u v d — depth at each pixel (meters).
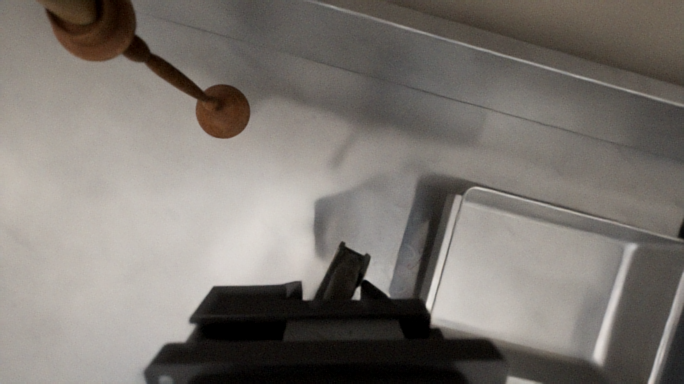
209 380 0.062
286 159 0.248
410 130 0.250
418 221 0.255
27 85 0.237
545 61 0.171
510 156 0.255
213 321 0.079
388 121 0.249
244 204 0.249
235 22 0.211
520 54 0.170
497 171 0.255
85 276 0.247
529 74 0.182
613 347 0.255
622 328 0.252
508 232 0.254
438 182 0.254
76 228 0.245
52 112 0.239
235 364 0.062
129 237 0.247
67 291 0.247
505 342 0.259
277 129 0.246
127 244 0.247
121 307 0.250
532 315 0.259
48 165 0.241
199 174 0.246
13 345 0.248
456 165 0.253
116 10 0.106
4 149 0.239
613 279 0.260
